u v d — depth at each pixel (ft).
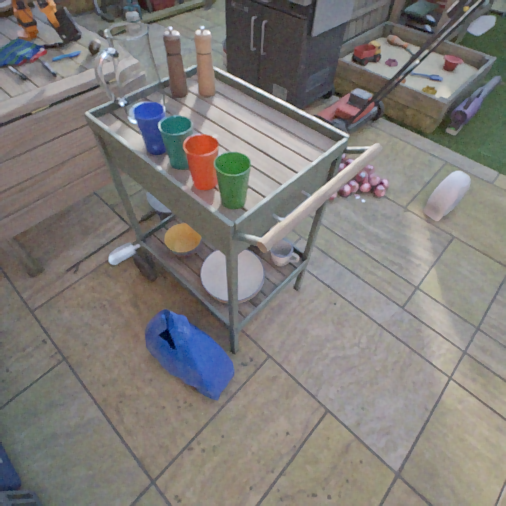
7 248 4.348
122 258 5.178
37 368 4.156
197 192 2.414
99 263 5.132
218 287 3.964
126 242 5.391
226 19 6.947
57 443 3.675
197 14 11.401
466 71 8.403
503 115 8.139
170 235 4.230
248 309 3.873
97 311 4.648
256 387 4.098
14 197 3.778
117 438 3.722
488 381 4.210
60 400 3.942
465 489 3.516
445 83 7.973
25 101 3.437
